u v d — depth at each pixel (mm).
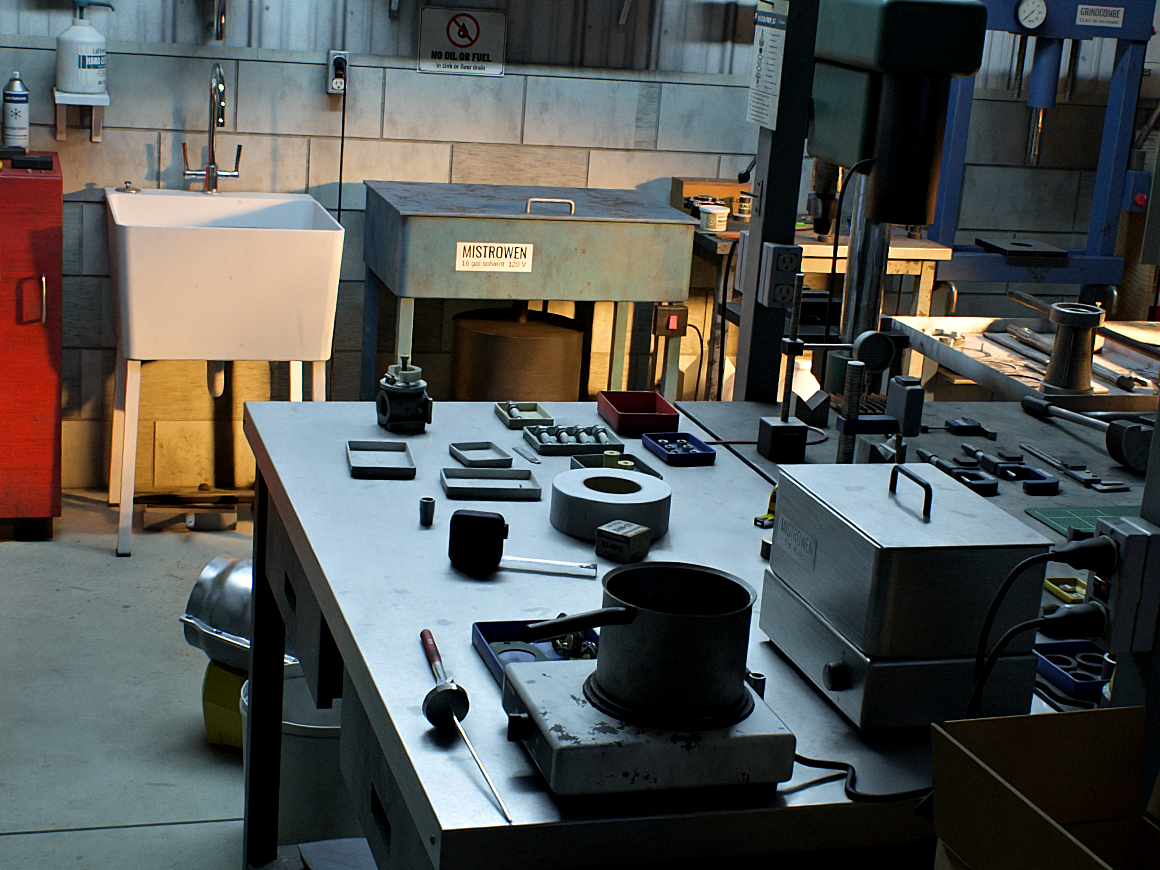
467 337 5120
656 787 1701
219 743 3793
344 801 3289
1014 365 3865
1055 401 3489
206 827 3484
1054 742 1622
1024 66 5824
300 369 5258
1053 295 6073
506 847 1651
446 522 2441
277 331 4771
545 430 2828
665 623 1701
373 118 5294
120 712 3936
